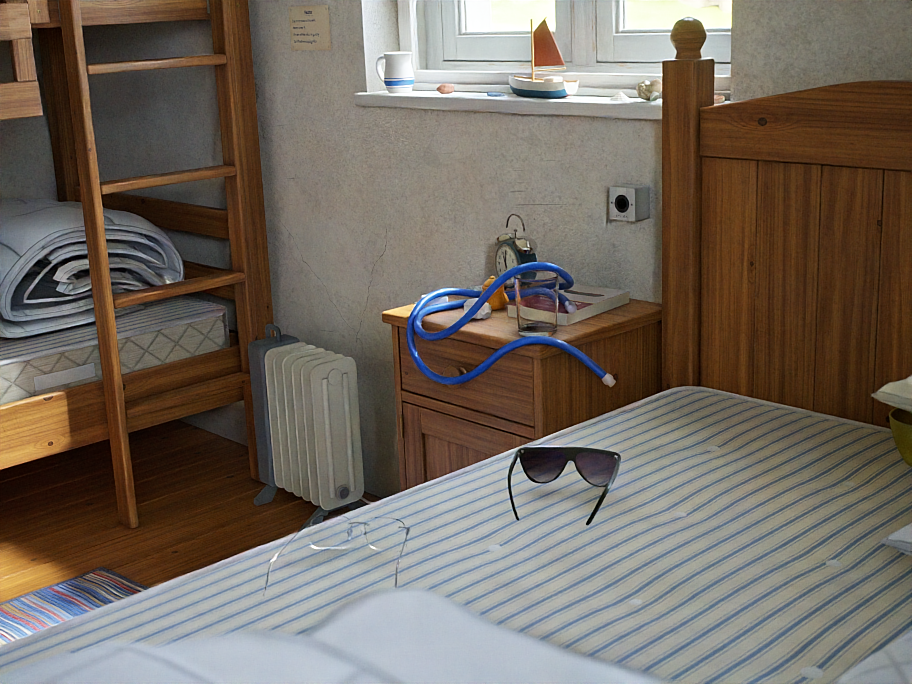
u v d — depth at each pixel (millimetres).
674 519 1645
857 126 1901
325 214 3019
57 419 2856
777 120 1998
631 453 1880
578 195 2427
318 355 2912
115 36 3553
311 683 648
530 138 2486
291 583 1503
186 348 3122
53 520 3037
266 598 1468
